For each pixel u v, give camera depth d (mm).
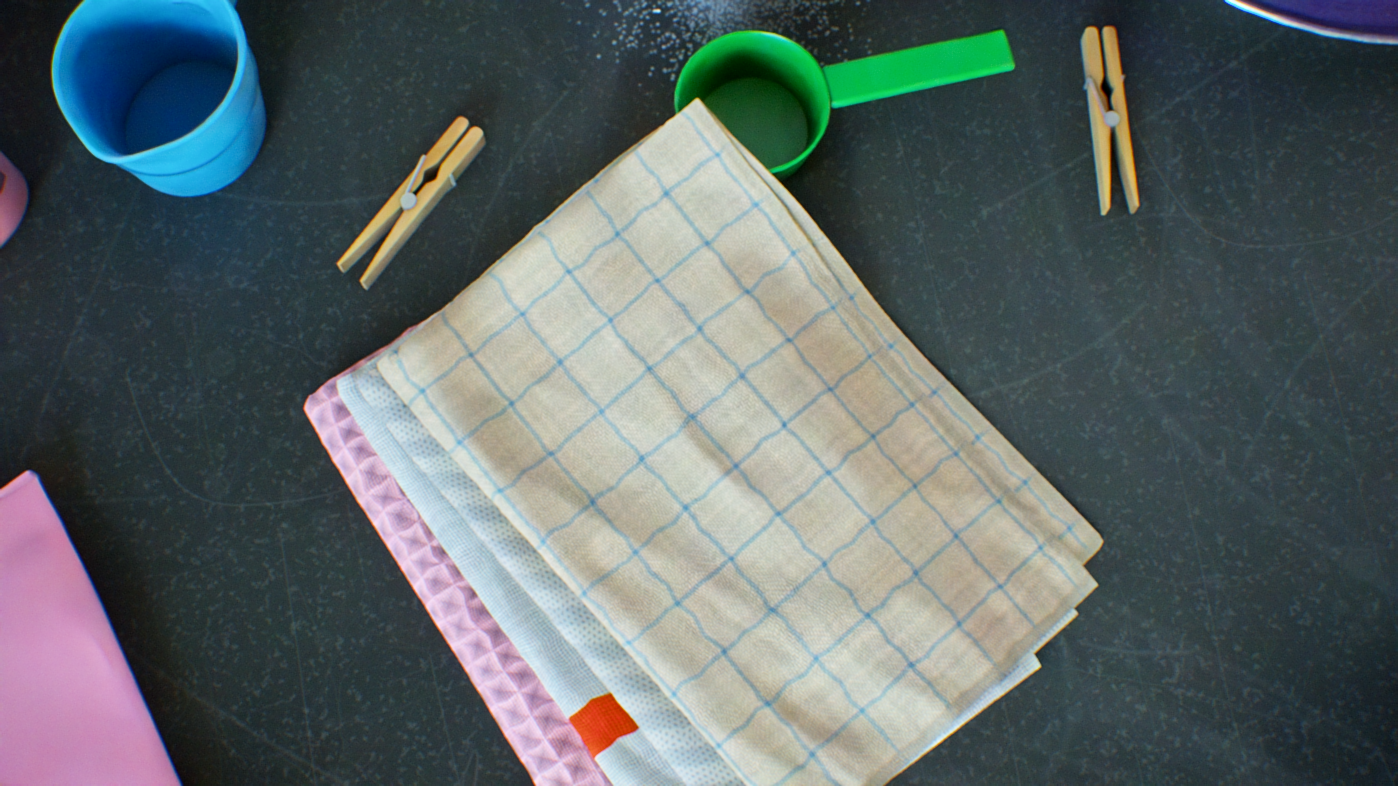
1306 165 719
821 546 660
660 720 646
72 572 670
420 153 722
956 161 720
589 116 725
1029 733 668
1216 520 686
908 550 663
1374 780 663
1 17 738
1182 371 700
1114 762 666
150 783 649
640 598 653
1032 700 671
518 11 736
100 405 699
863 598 655
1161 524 686
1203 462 692
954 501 678
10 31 737
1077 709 670
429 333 675
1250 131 723
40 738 655
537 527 657
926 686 648
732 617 654
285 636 678
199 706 672
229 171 707
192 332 706
